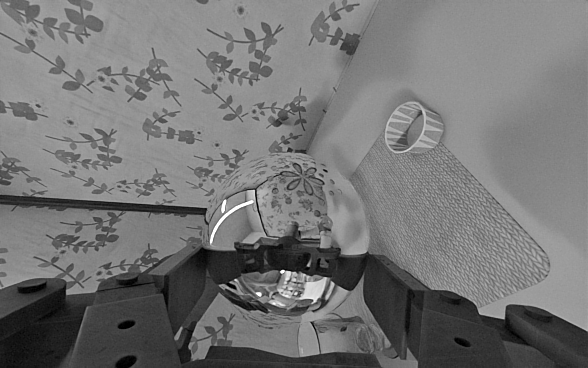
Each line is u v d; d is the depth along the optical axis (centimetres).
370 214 47.7
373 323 44.1
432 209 35.7
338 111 63.4
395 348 7.9
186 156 71.4
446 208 33.7
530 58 27.0
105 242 71.0
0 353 5.3
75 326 5.7
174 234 79.7
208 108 62.4
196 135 67.2
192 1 46.8
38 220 69.2
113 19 46.5
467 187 31.4
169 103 59.6
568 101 23.9
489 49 31.1
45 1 43.0
